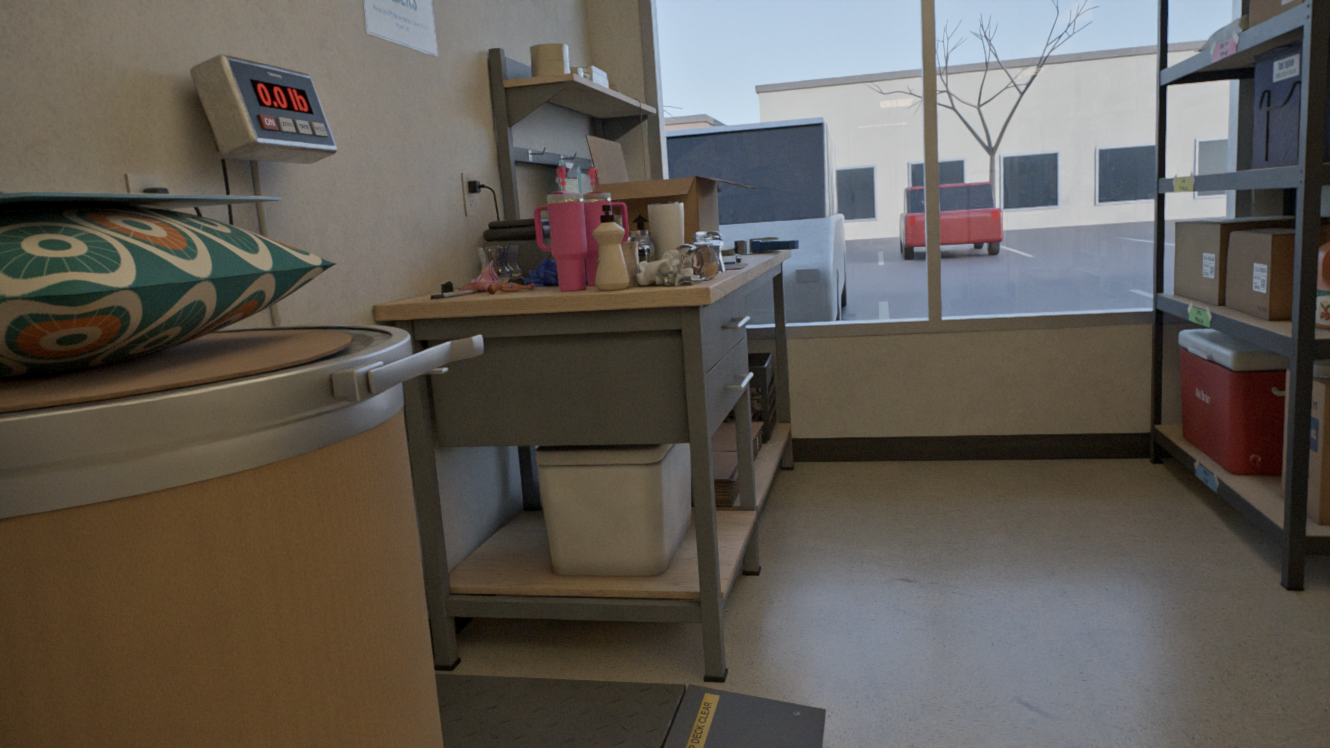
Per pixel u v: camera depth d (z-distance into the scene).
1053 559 2.563
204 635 0.696
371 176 2.024
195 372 0.760
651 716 1.810
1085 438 3.485
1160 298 3.228
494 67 2.638
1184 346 3.097
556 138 3.204
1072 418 3.486
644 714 1.820
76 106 1.282
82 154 1.289
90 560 0.647
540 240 2.011
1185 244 3.103
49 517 0.633
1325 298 2.255
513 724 1.817
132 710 0.671
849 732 1.788
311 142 1.601
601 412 2.009
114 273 0.697
